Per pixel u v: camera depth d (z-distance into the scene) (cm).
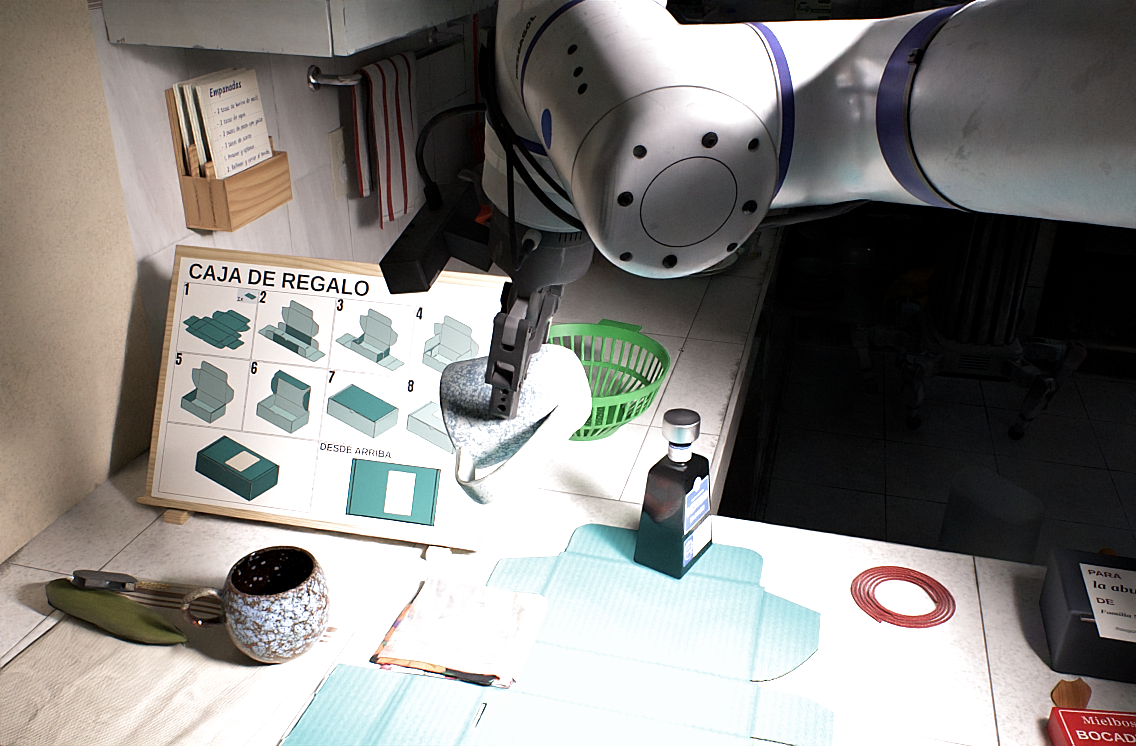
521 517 122.2
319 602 97.2
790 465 311.0
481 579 111.4
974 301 312.9
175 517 119.1
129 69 122.7
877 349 388.3
